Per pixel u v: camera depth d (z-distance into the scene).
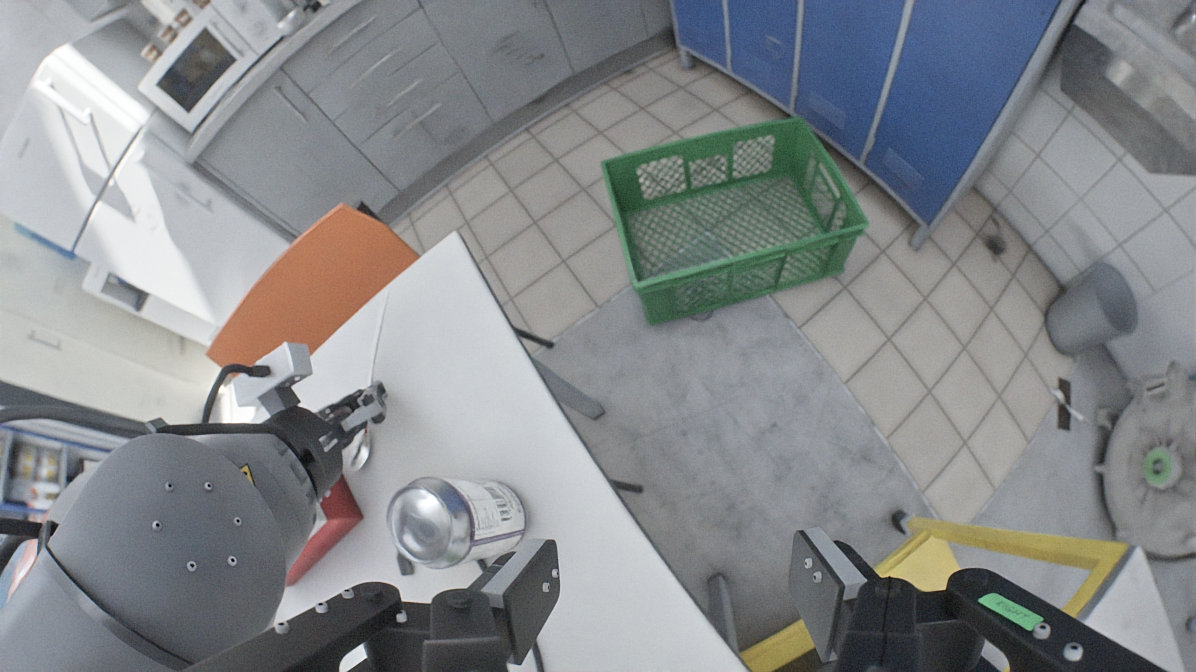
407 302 0.435
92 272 0.768
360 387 0.411
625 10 1.271
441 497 0.230
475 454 0.352
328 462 0.245
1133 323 0.485
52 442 1.023
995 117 0.503
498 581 0.077
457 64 1.155
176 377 1.256
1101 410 0.607
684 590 0.272
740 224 1.187
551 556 0.101
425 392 0.388
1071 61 0.329
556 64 1.345
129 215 0.667
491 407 0.365
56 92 0.296
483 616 0.060
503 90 1.323
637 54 1.552
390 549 0.333
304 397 0.430
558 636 0.273
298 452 0.219
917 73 0.624
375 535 0.342
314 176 1.122
